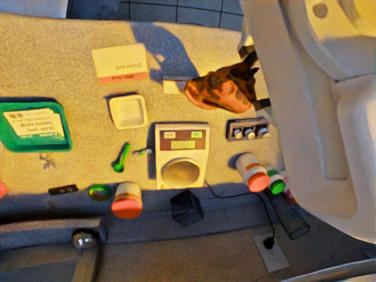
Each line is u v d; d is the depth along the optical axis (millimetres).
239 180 631
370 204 54
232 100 241
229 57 398
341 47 56
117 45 342
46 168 419
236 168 594
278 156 605
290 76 90
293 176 111
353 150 54
